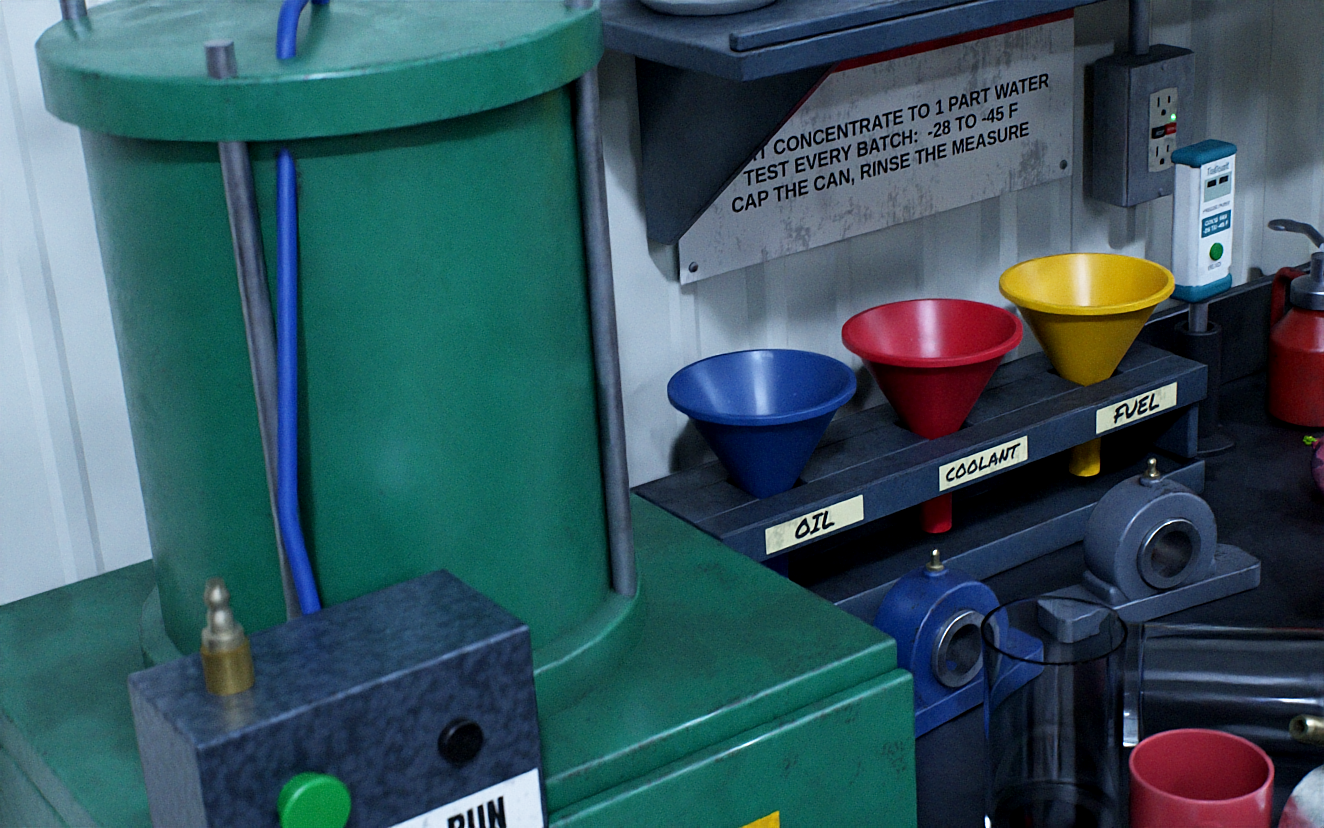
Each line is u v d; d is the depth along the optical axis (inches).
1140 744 49.64
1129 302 66.22
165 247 42.48
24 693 49.03
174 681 38.74
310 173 41.05
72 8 45.94
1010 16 56.05
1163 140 73.65
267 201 41.29
